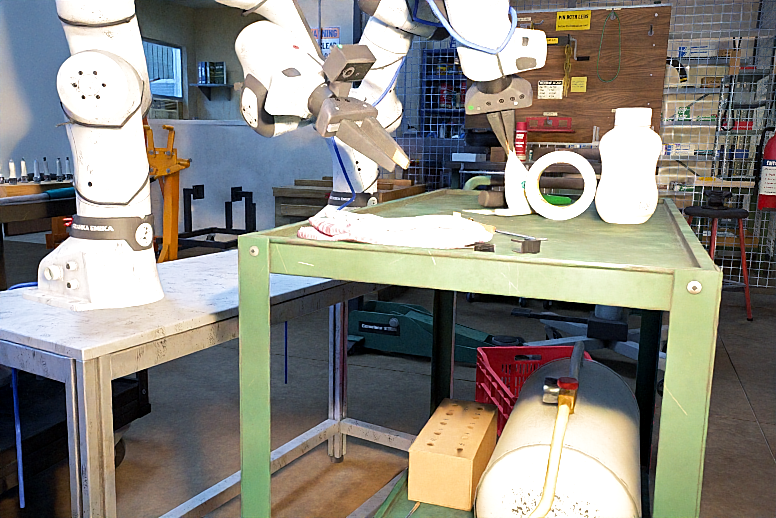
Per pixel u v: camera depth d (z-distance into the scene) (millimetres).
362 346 3154
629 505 1015
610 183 1075
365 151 1006
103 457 921
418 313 3209
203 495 1631
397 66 1580
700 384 644
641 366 1530
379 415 2465
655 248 836
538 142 4450
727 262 5859
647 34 4147
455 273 710
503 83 1084
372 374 2890
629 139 1059
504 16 993
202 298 1155
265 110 1124
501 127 1171
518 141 4045
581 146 7361
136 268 1099
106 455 923
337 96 1040
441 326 1673
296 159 5150
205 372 2876
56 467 2049
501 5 978
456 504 1379
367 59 1014
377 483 1982
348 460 2118
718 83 7048
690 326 639
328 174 5081
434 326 1648
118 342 919
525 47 1036
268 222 5311
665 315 4003
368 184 1680
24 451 1639
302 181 4331
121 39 1087
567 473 1017
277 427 2347
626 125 1063
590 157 4360
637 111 1054
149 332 962
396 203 1266
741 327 3781
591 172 1098
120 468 2047
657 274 645
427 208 1266
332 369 2052
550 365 1456
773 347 3422
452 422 1527
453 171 4223
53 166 2537
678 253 801
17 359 953
